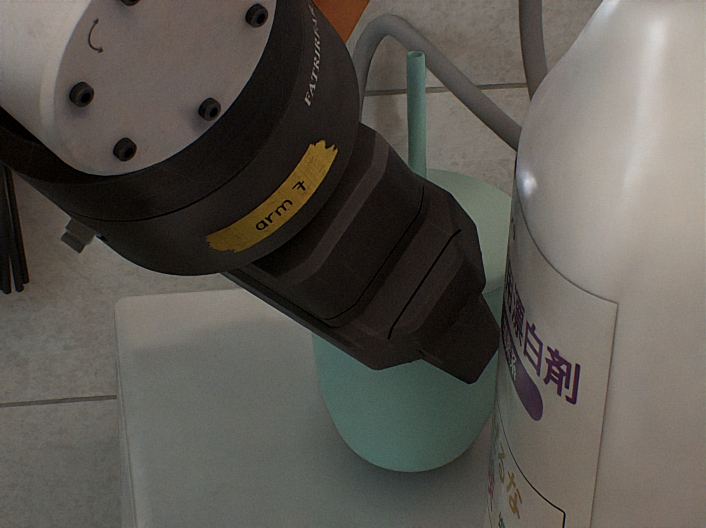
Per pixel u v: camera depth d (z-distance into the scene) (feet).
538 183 1.744
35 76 1.371
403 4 2.741
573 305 1.712
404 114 2.836
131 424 2.460
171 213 1.700
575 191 1.689
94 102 1.408
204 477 2.373
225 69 1.491
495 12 2.770
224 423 2.458
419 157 2.214
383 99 2.817
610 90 1.677
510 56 2.812
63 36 1.352
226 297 2.677
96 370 2.994
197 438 2.432
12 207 2.713
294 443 2.430
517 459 1.873
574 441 1.777
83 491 3.116
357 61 2.713
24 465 3.070
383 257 1.940
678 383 1.718
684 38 1.651
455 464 2.407
